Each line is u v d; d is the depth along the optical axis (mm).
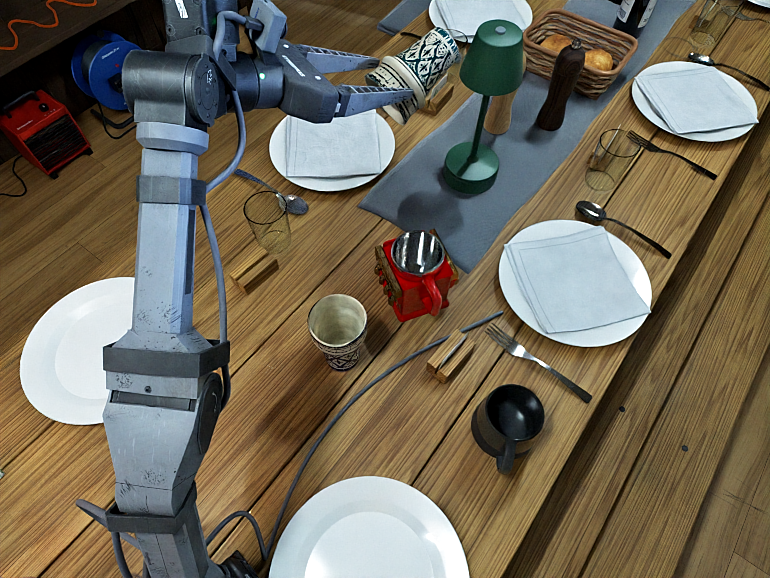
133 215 2003
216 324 908
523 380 853
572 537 1005
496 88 844
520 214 1032
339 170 1060
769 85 1228
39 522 746
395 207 1040
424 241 877
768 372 1667
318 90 517
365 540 726
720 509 1459
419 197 1054
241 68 486
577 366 866
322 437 800
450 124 1163
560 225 993
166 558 491
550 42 1231
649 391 1156
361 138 1108
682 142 1133
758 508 1460
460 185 1045
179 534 472
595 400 836
